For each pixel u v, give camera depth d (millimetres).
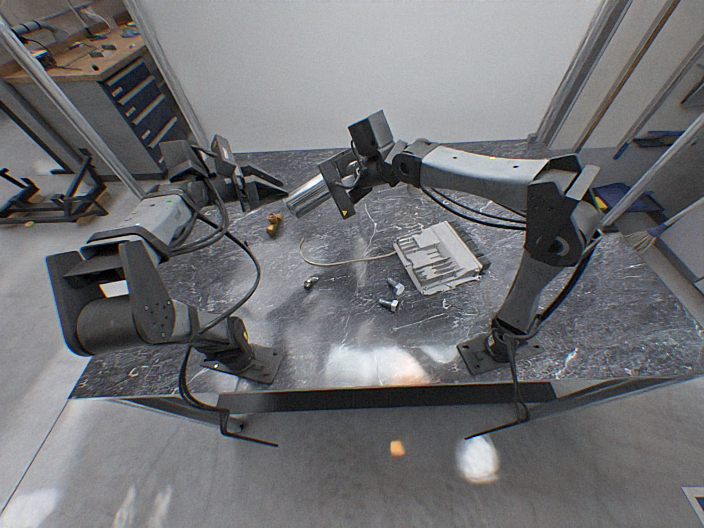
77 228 2254
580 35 929
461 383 611
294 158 1186
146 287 315
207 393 615
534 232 365
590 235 347
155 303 325
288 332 691
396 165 484
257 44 921
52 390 1474
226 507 1156
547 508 1122
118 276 312
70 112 599
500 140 1218
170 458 1268
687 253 1750
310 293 760
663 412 1316
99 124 2208
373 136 488
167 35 896
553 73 1016
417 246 820
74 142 2325
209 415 1073
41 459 1286
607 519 1097
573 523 1093
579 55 951
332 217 947
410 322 696
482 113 1123
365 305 730
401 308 721
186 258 854
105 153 676
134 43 2346
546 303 716
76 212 2219
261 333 692
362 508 1139
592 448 1238
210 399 1417
